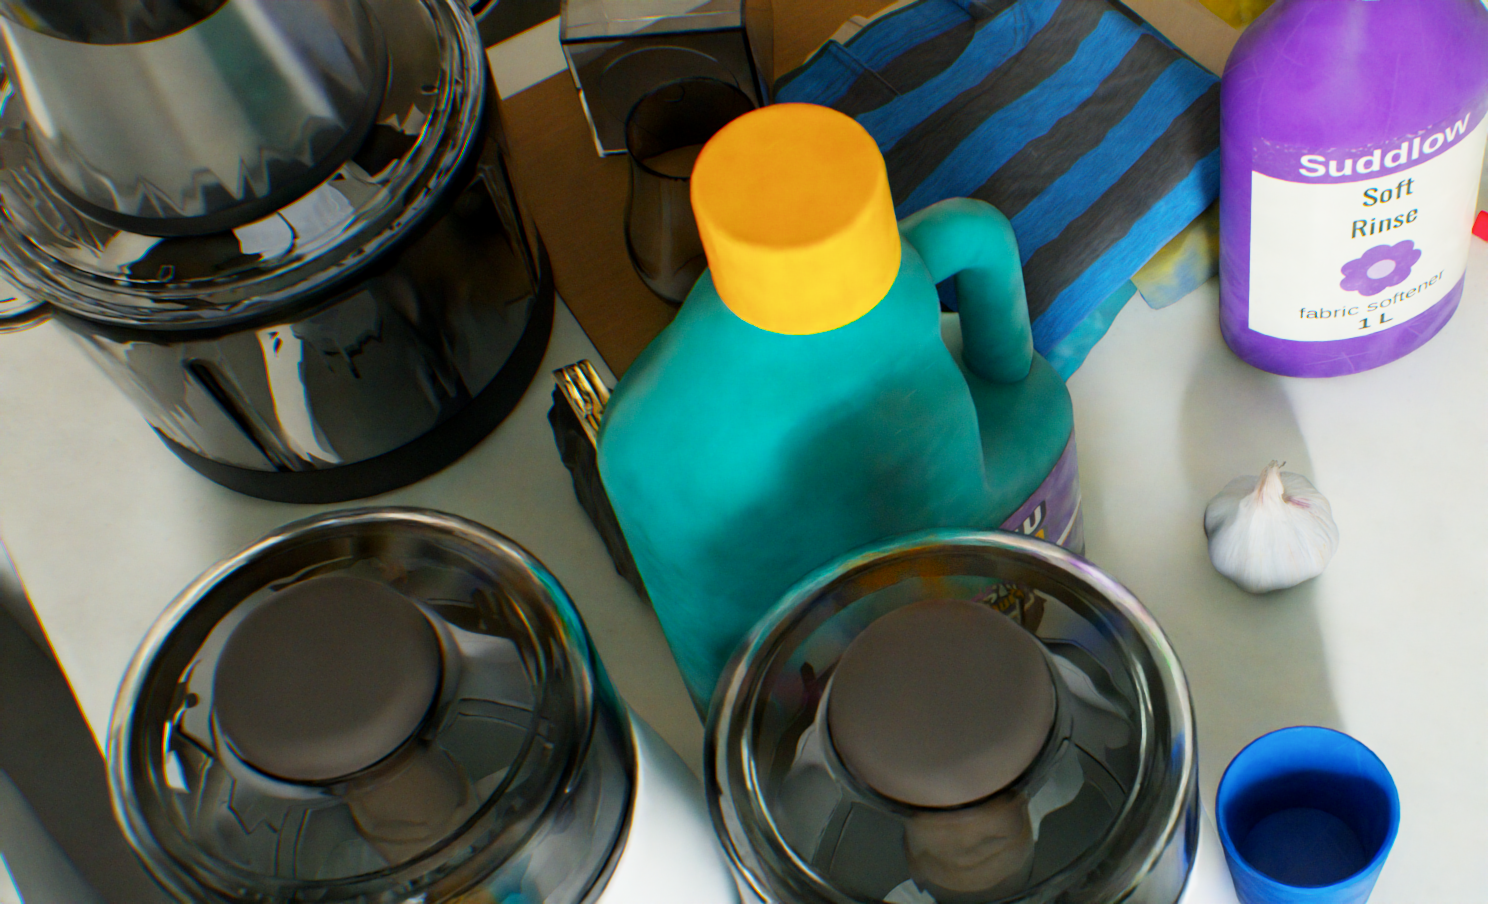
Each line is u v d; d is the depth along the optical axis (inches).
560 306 41.73
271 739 26.92
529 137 43.32
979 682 26.93
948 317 35.71
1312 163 35.49
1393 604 38.48
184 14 32.25
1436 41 34.59
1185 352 40.89
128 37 32.11
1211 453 39.93
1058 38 42.68
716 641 32.79
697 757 37.57
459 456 40.04
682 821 32.23
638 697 38.09
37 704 56.74
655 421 30.60
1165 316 41.26
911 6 44.09
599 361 41.16
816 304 29.04
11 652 54.89
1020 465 34.17
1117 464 39.88
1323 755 35.29
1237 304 39.27
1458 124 35.77
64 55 32.36
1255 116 35.10
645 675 38.27
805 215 28.44
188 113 33.32
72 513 40.03
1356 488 39.52
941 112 42.16
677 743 37.69
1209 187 40.60
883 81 42.75
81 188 34.71
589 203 42.57
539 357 40.65
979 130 41.76
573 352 41.27
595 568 39.23
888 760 26.58
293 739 26.90
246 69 33.38
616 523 37.10
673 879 31.72
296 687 27.15
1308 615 38.43
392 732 27.12
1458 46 34.87
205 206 34.56
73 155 34.10
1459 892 36.13
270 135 34.21
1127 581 38.82
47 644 51.53
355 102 35.27
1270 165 35.74
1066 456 35.24
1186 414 40.30
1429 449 39.84
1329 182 35.85
